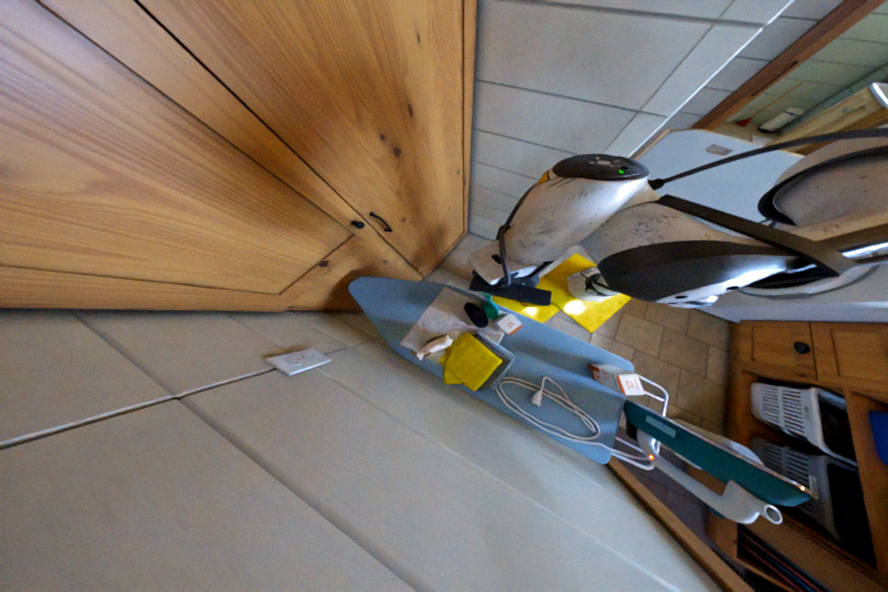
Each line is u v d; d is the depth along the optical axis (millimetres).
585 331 1441
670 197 174
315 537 166
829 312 1001
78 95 197
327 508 189
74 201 227
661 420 463
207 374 272
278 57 288
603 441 507
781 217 215
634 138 628
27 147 192
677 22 410
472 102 726
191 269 351
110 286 282
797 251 128
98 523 128
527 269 237
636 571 271
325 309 771
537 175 925
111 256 271
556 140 738
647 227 163
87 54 189
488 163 984
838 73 2274
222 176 313
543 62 554
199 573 127
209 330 365
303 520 173
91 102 203
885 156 148
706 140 958
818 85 2397
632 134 620
